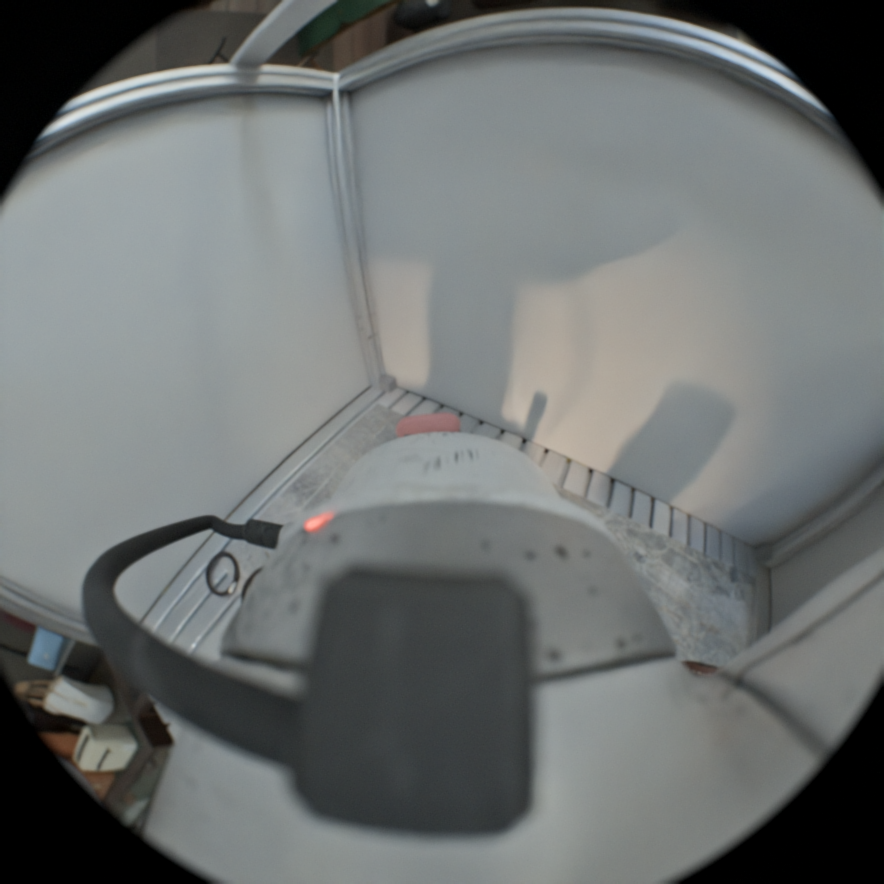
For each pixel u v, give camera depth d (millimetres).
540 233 230
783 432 161
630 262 197
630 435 331
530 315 310
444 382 483
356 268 367
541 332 317
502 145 172
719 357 190
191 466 272
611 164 136
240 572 290
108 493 156
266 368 339
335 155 228
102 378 129
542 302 289
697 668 77
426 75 121
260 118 120
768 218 67
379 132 202
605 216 179
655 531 324
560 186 180
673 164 100
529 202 210
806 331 92
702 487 293
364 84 140
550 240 230
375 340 490
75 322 78
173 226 132
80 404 108
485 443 75
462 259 303
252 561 304
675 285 181
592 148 133
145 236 110
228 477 337
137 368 167
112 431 154
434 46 76
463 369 437
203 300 212
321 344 413
